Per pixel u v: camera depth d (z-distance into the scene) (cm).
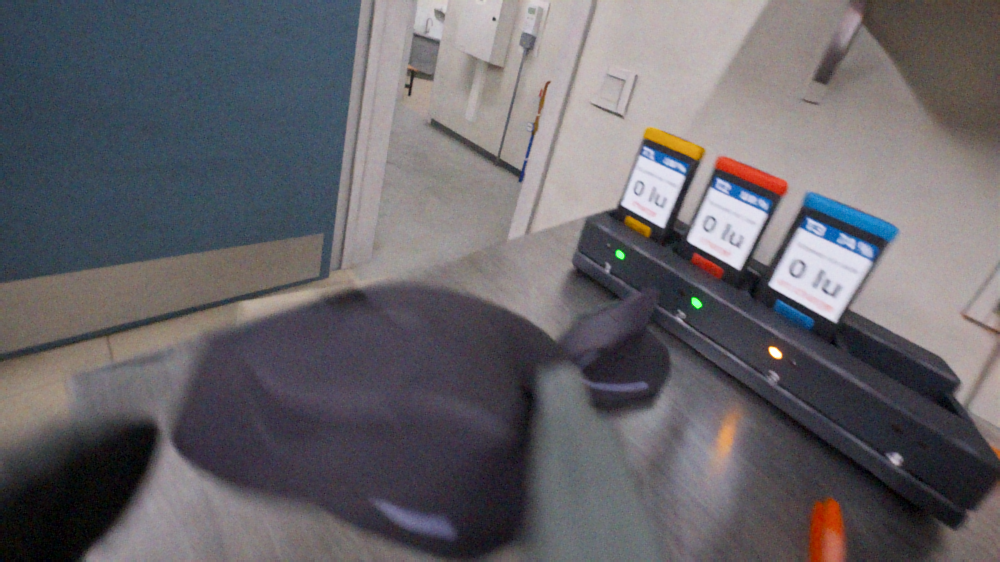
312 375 5.6
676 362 27.3
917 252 38.3
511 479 9.1
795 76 43.2
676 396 24.0
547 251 36.7
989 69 34.4
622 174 57.1
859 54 39.7
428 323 7.4
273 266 104.6
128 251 78.8
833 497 20.9
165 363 15.2
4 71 58.4
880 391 22.7
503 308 11.2
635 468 18.2
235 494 12.3
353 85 105.8
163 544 10.8
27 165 63.8
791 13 42.9
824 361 24.0
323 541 12.0
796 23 42.7
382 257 141.3
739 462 20.8
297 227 105.7
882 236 25.1
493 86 307.6
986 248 35.4
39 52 60.3
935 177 37.1
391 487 5.3
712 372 27.7
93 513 5.2
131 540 10.6
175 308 89.7
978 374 36.4
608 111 57.6
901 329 39.5
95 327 79.4
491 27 280.1
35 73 60.8
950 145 36.3
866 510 20.8
